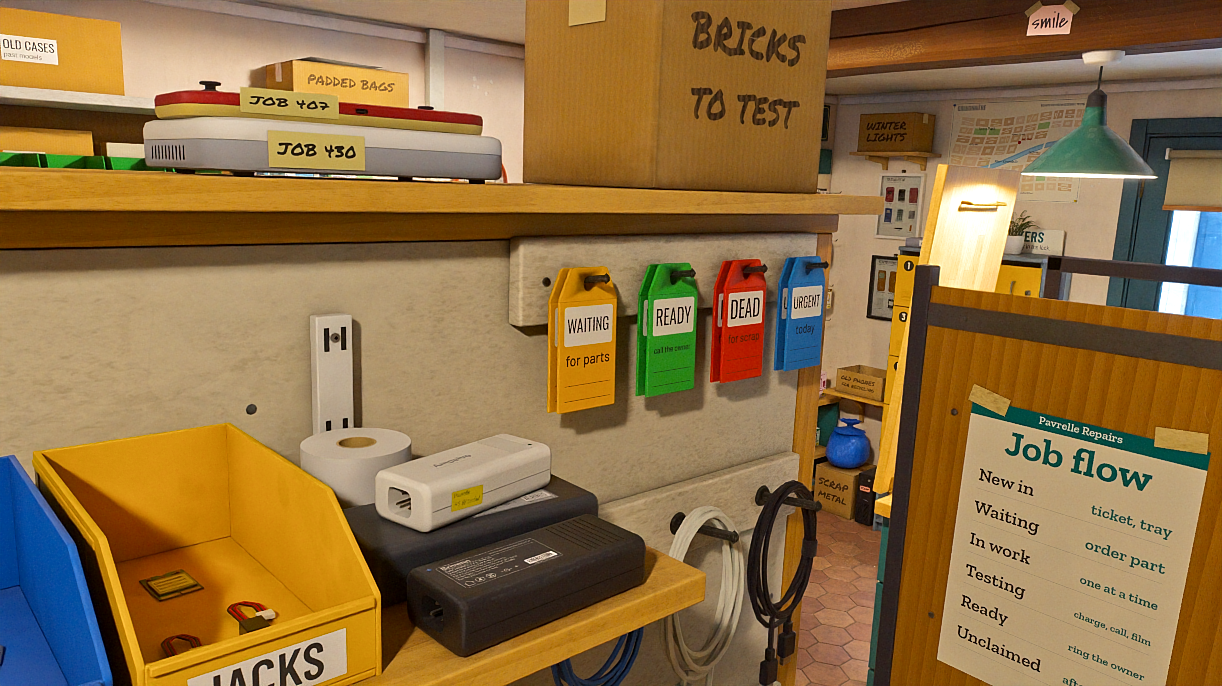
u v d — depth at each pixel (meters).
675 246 0.790
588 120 0.778
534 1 0.816
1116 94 4.023
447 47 3.375
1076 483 0.836
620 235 0.754
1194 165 3.811
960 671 0.945
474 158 0.617
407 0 2.771
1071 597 0.850
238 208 0.491
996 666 0.913
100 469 0.481
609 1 0.745
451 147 0.603
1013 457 0.879
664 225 0.797
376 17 3.098
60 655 0.389
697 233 0.828
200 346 0.547
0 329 0.477
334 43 3.086
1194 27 1.996
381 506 0.492
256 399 0.576
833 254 5.223
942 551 0.947
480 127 0.649
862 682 3.317
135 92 2.701
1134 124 3.966
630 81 0.736
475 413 0.695
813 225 0.948
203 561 0.501
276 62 2.967
